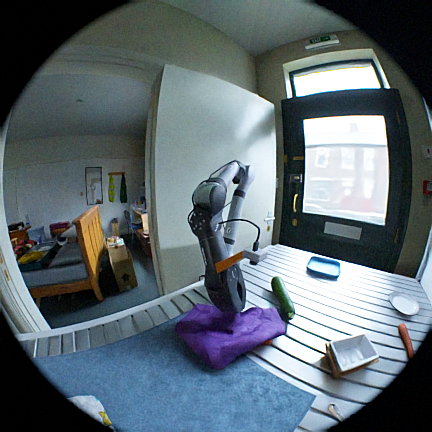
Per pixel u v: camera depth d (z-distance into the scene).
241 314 0.345
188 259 0.848
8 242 0.263
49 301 0.932
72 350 0.166
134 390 0.139
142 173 3.908
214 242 0.355
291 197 1.177
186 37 0.564
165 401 0.134
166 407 0.121
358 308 0.321
